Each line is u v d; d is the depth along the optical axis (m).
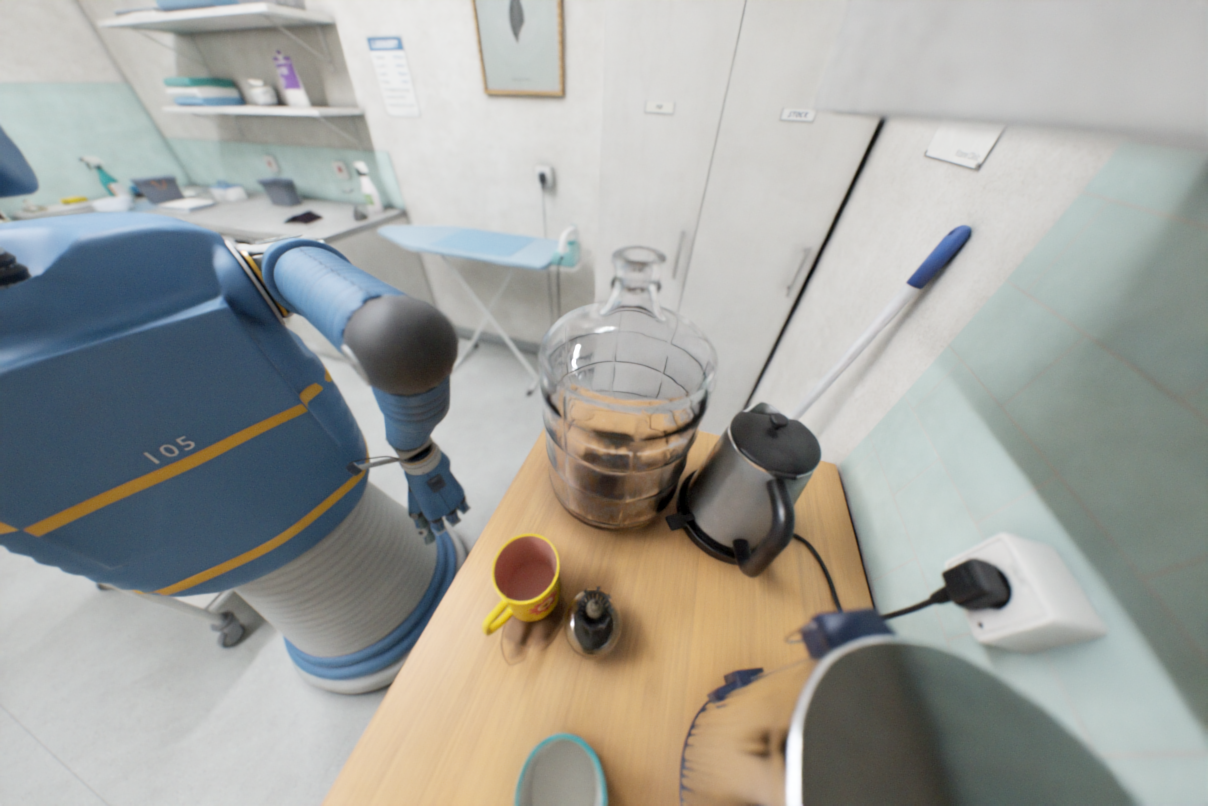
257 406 0.556
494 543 0.539
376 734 0.370
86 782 0.868
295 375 0.619
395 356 0.311
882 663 0.209
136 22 1.482
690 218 1.106
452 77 1.521
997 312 0.403
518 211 1.835
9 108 1.726
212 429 0.523
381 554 0.897
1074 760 0.173
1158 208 0.268
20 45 1.711
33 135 1.815
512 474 1.690
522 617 0.438
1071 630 0.249
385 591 0.925
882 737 0.181
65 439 0.411
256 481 0.593
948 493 0.412
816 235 1.023
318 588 0.780
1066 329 0.322
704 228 1.112
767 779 0.195
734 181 1.003
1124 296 0.280
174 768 0.902
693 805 0.300
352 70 1.633
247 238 1.848
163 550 0.538
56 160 1.906
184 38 1.786
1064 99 0.069
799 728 0.187
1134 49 0.057
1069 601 0.257
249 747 0.943
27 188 0.341
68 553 0.474
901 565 0.456
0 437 0.371
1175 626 0.208
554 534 0.553
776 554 0.386
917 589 0.421
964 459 0.402
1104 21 0.063
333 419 0.691
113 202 1.872
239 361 0.511
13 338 0.372
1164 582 0.219
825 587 0.498
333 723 0.992
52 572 1.266
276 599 0.740
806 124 0.871
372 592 0.896
